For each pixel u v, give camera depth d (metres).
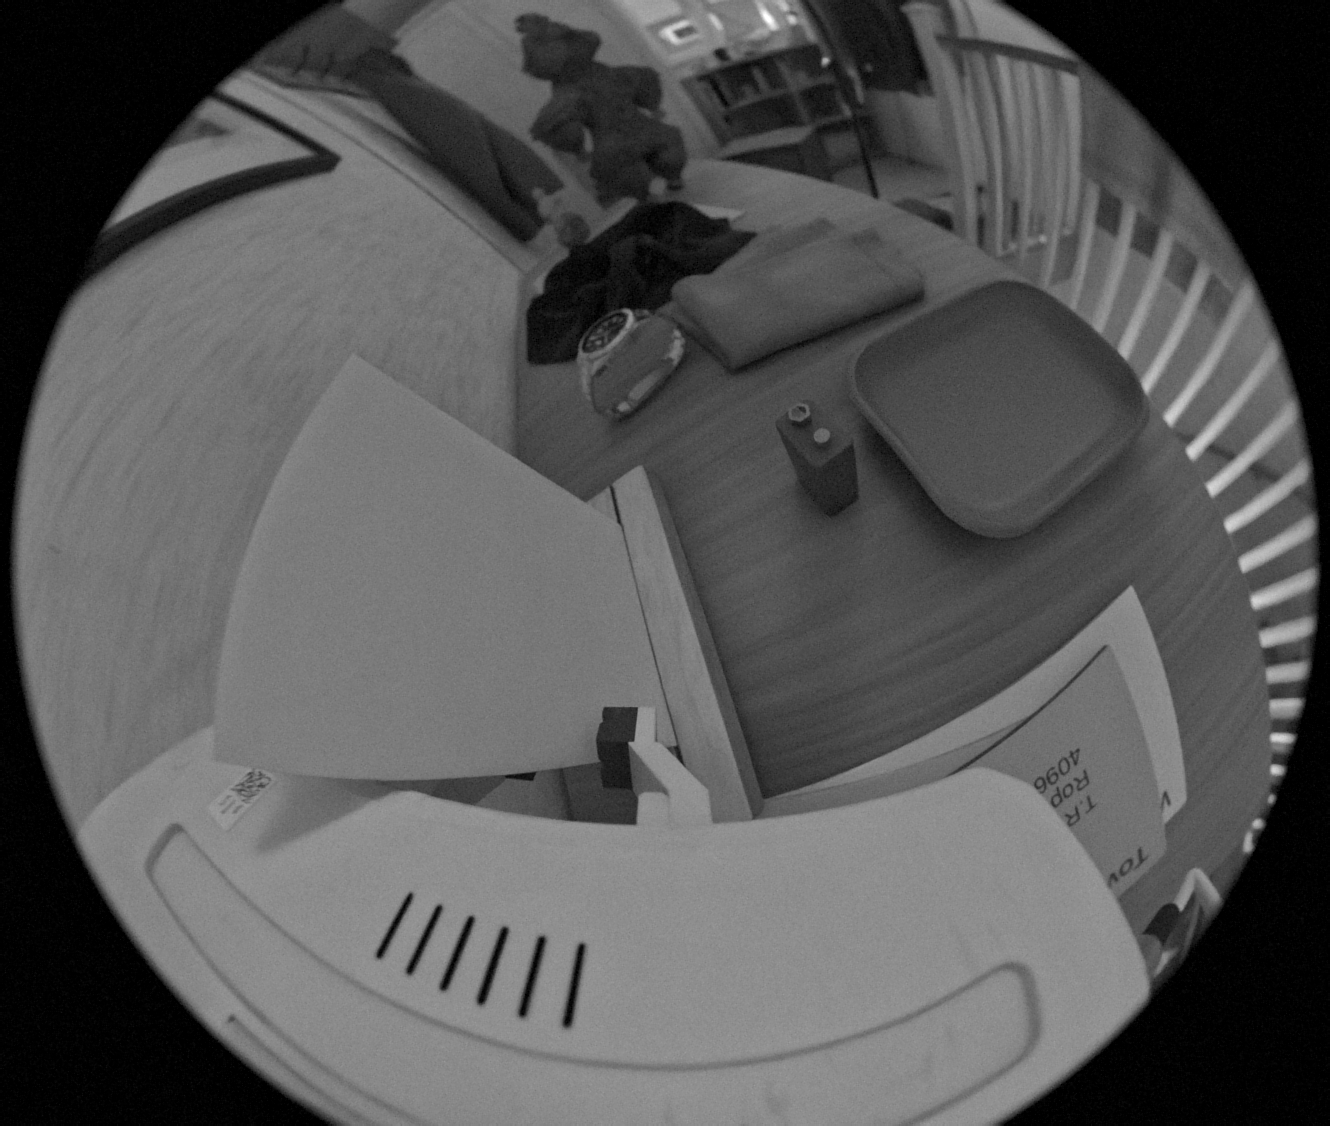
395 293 0.226
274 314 0.109
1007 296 0.101
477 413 0.284
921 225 0.146
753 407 0.180
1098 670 0.063
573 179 1.078
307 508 0.050
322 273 0.147
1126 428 0.061
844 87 0.372
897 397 0.135
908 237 0.151
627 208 0.388
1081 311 0.735
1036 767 0.068
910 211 0.802
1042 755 0.068
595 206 1.243
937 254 0.137
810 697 0.130
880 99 0.695
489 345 0.347
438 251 0.317
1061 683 0.075
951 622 0.109
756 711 0.140
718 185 0.291
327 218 0.146
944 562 0.116
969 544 0.111
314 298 0.140
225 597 0.075
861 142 0.571
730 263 0.212
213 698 0.057
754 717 0.139
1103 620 0.069
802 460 0.118
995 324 0.111
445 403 0.250
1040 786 0.064
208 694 0.055
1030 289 0.088
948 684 0.104
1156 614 0.053
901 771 0.098
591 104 0.189
